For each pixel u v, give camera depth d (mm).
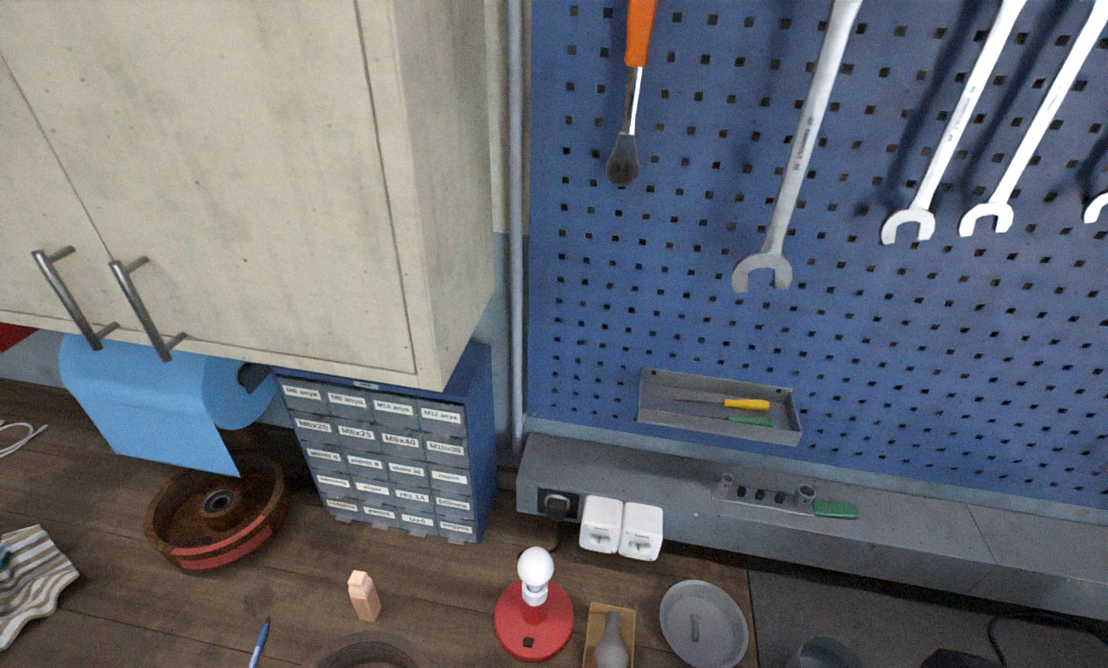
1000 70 537
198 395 807
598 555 1020
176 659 851
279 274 581
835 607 955
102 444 1194
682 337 807
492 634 898
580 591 963
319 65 435
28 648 856
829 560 912
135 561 979
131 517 1050
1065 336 693
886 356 761
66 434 1213
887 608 957
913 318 718
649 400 839
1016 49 524
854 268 691
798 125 549
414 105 459
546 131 658
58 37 463
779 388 829
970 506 925
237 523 997
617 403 916
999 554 852
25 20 459
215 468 921
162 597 928
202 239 571
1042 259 660
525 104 663
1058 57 522
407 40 430
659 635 906
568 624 895
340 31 416
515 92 635
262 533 957
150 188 543
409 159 471
